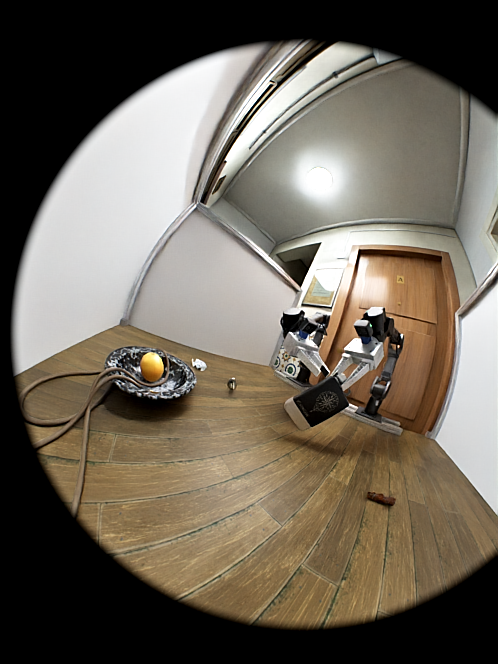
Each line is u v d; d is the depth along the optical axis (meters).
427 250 0.653
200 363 0.400
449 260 0.513
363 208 0.975
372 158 0.345
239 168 0.597
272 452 0.183
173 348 0.377
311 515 0.061
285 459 0.174
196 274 0.464
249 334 0.818
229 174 0.584
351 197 0.891
